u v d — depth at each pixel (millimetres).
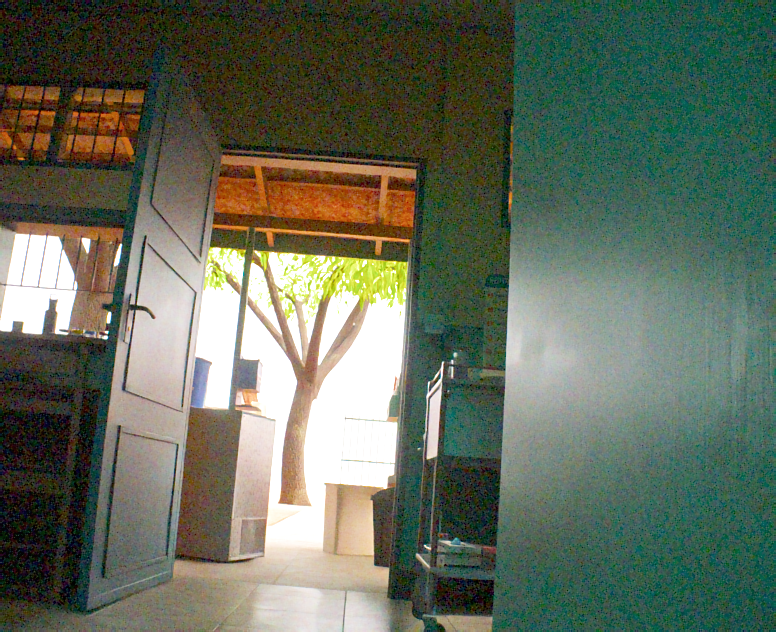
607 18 592
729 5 390
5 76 3884
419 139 3858
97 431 2499
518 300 819
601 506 523
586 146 627
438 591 3399
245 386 5517
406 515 3468
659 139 478
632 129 526
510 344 837
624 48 550
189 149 3239
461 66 3954
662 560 419
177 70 2975
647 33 506
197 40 3950
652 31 498
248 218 5883
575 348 615
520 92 885
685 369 418
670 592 404
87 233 3822
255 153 3844
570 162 670
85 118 5096
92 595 2418
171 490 3297
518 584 708
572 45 685
